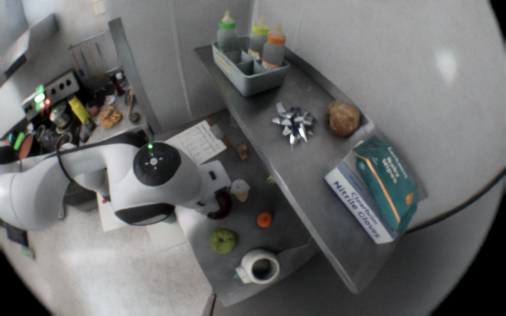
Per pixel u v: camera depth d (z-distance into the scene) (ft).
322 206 0.854
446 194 0.489
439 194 0.562
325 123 1.290
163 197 0.671
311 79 1.683
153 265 3.098
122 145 0.831
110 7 1.204
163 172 0.633
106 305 1.462
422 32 0.546
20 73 1.437
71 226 2.982
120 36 1.509
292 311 0.779
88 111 2.816
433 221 0.558
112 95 2.961
